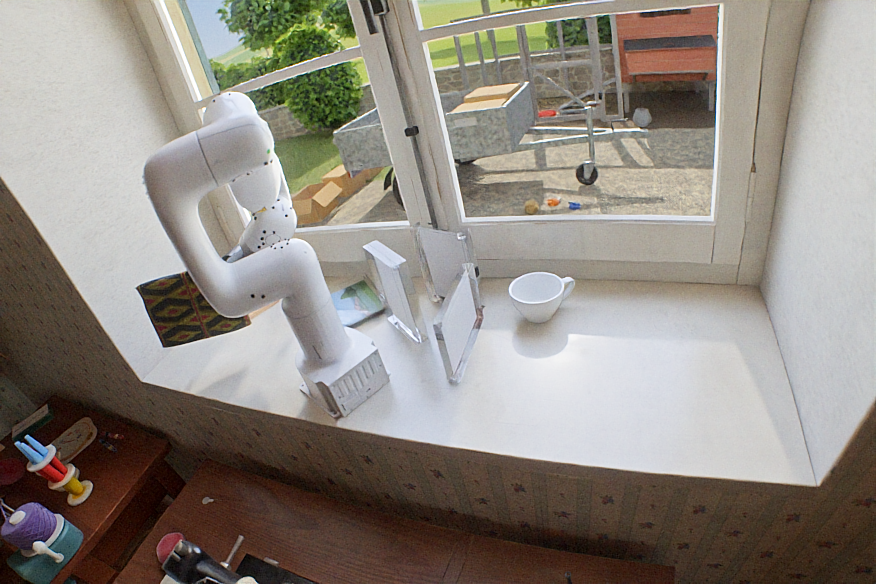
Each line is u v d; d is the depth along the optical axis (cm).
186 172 48.1
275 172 66.7
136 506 102.3
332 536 76.3
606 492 58.4
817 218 48.4
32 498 100.4
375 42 70.7
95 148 81.3
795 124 53.8
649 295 80.6
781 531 51.2
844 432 39.6
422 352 82.4
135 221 92.9
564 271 89.8
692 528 57.4
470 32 66.0
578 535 68.6
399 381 77.6
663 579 57.1
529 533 73.4
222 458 106.4
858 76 37.9
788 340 58.8
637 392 63.6
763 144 60.1
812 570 54.4
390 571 68.8
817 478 44.5
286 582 69.5
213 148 48.5
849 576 52.3
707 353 65.8
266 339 98.0
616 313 78.8
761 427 52.6
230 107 51.5
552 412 64.7
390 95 76.5
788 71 52.5
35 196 71.3
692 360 65.5
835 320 43.4
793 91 53.5
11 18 65.0
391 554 71.4
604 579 59.8
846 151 40.4
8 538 74.2
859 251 38.3
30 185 70.3
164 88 93.5
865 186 37.1
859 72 37.7
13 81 66.0
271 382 85.1
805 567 54.5
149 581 73.3
